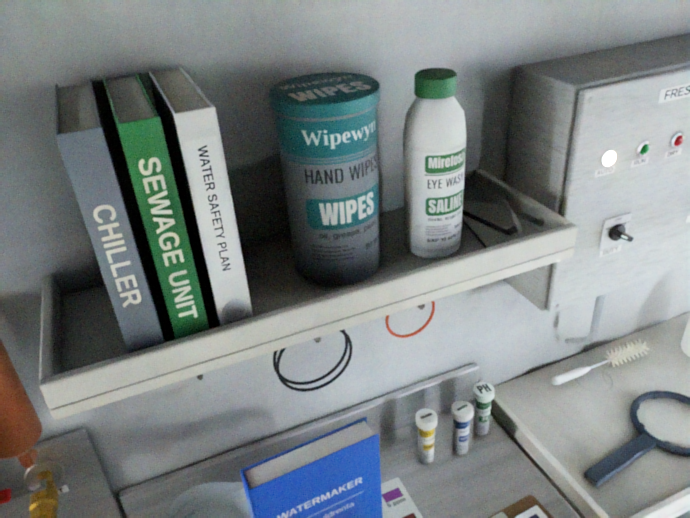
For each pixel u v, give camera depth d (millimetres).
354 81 615
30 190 633
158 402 833
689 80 759
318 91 593
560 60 806
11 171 617
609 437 1003
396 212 824
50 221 657
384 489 941
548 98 752
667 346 1185
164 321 642
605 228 827
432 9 717
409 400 1022
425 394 1032
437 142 632
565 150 750
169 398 838
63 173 638
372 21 694
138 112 496
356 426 747
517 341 1091
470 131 825
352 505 774
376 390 1002
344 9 674
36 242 662
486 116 823
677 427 1012
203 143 497
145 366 555
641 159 793
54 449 784
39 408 763
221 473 926
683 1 865
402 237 764
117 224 501
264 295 672
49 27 570
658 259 917
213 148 503
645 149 777
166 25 610
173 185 505
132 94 545
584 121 721
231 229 546
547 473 951
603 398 1079
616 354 1132
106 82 581
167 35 615
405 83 750
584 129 727
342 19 679
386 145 782
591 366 1124
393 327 947
